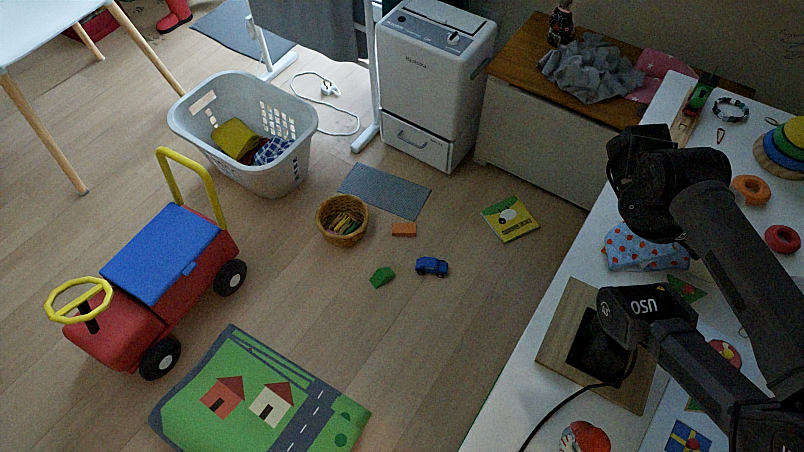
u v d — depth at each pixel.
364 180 1.673
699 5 1.281
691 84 1.036
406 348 1.349
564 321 0.731
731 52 1.319
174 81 1.794
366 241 1.541
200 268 1.294
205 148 1.440
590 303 0.747
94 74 1.982
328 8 1.430
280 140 1.618
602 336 0.645
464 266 1.491
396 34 1.335
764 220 0.843
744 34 1.270
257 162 1.604
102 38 2.112
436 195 1.642
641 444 0.640
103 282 1.128
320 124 1.825
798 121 0.866
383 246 1.531
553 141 1.439
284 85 1.945
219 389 1.261
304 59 2.034
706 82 0.940
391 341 1.360
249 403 1.243
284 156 1.423
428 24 1.348
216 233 1.285
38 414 1.253
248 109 1.723
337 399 1.255
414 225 1.551
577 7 1.473
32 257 1.509
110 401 1.270
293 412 1.229
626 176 0.560
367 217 1.495
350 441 1.192
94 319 1.143
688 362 0.480
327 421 1.218
